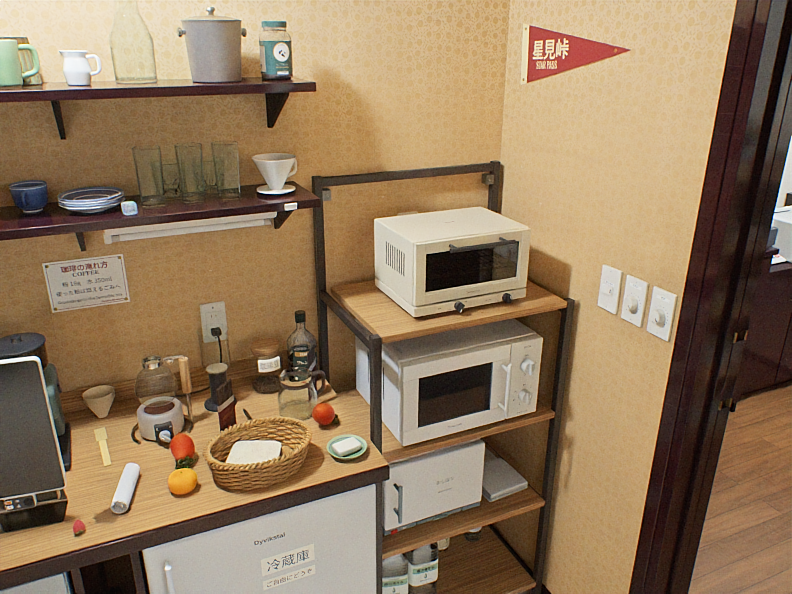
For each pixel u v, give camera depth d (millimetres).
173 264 1803
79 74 1424
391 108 1909
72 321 1744
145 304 1809
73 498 1475
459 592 2193
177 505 1454
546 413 1975
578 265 1851
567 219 1863
